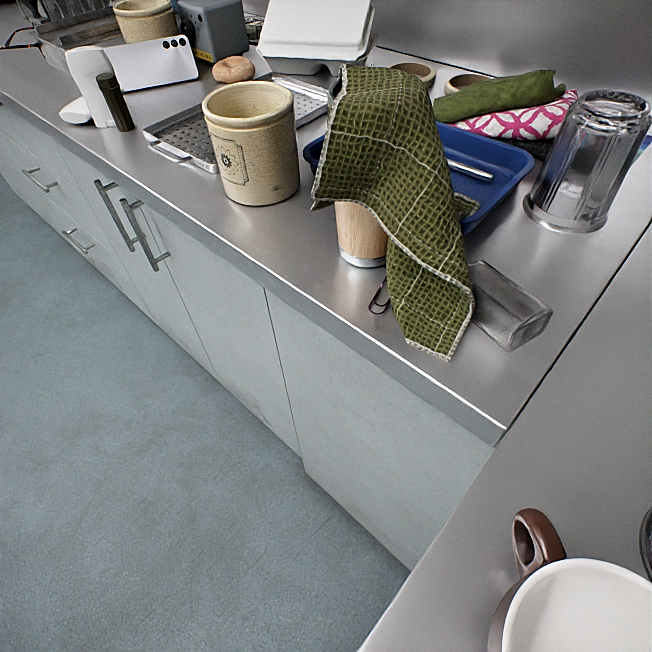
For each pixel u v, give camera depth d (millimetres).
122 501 1191
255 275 506
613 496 305
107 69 656
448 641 255
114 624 1007
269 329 715
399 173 356
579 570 226
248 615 1008
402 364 392
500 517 298
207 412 1361
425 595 270
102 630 1000
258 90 533
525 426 342
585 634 245
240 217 538
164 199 571
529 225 506
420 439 564
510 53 751
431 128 337
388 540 1021
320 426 847
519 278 450
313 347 630
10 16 1187
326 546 1097
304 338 633
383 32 892
